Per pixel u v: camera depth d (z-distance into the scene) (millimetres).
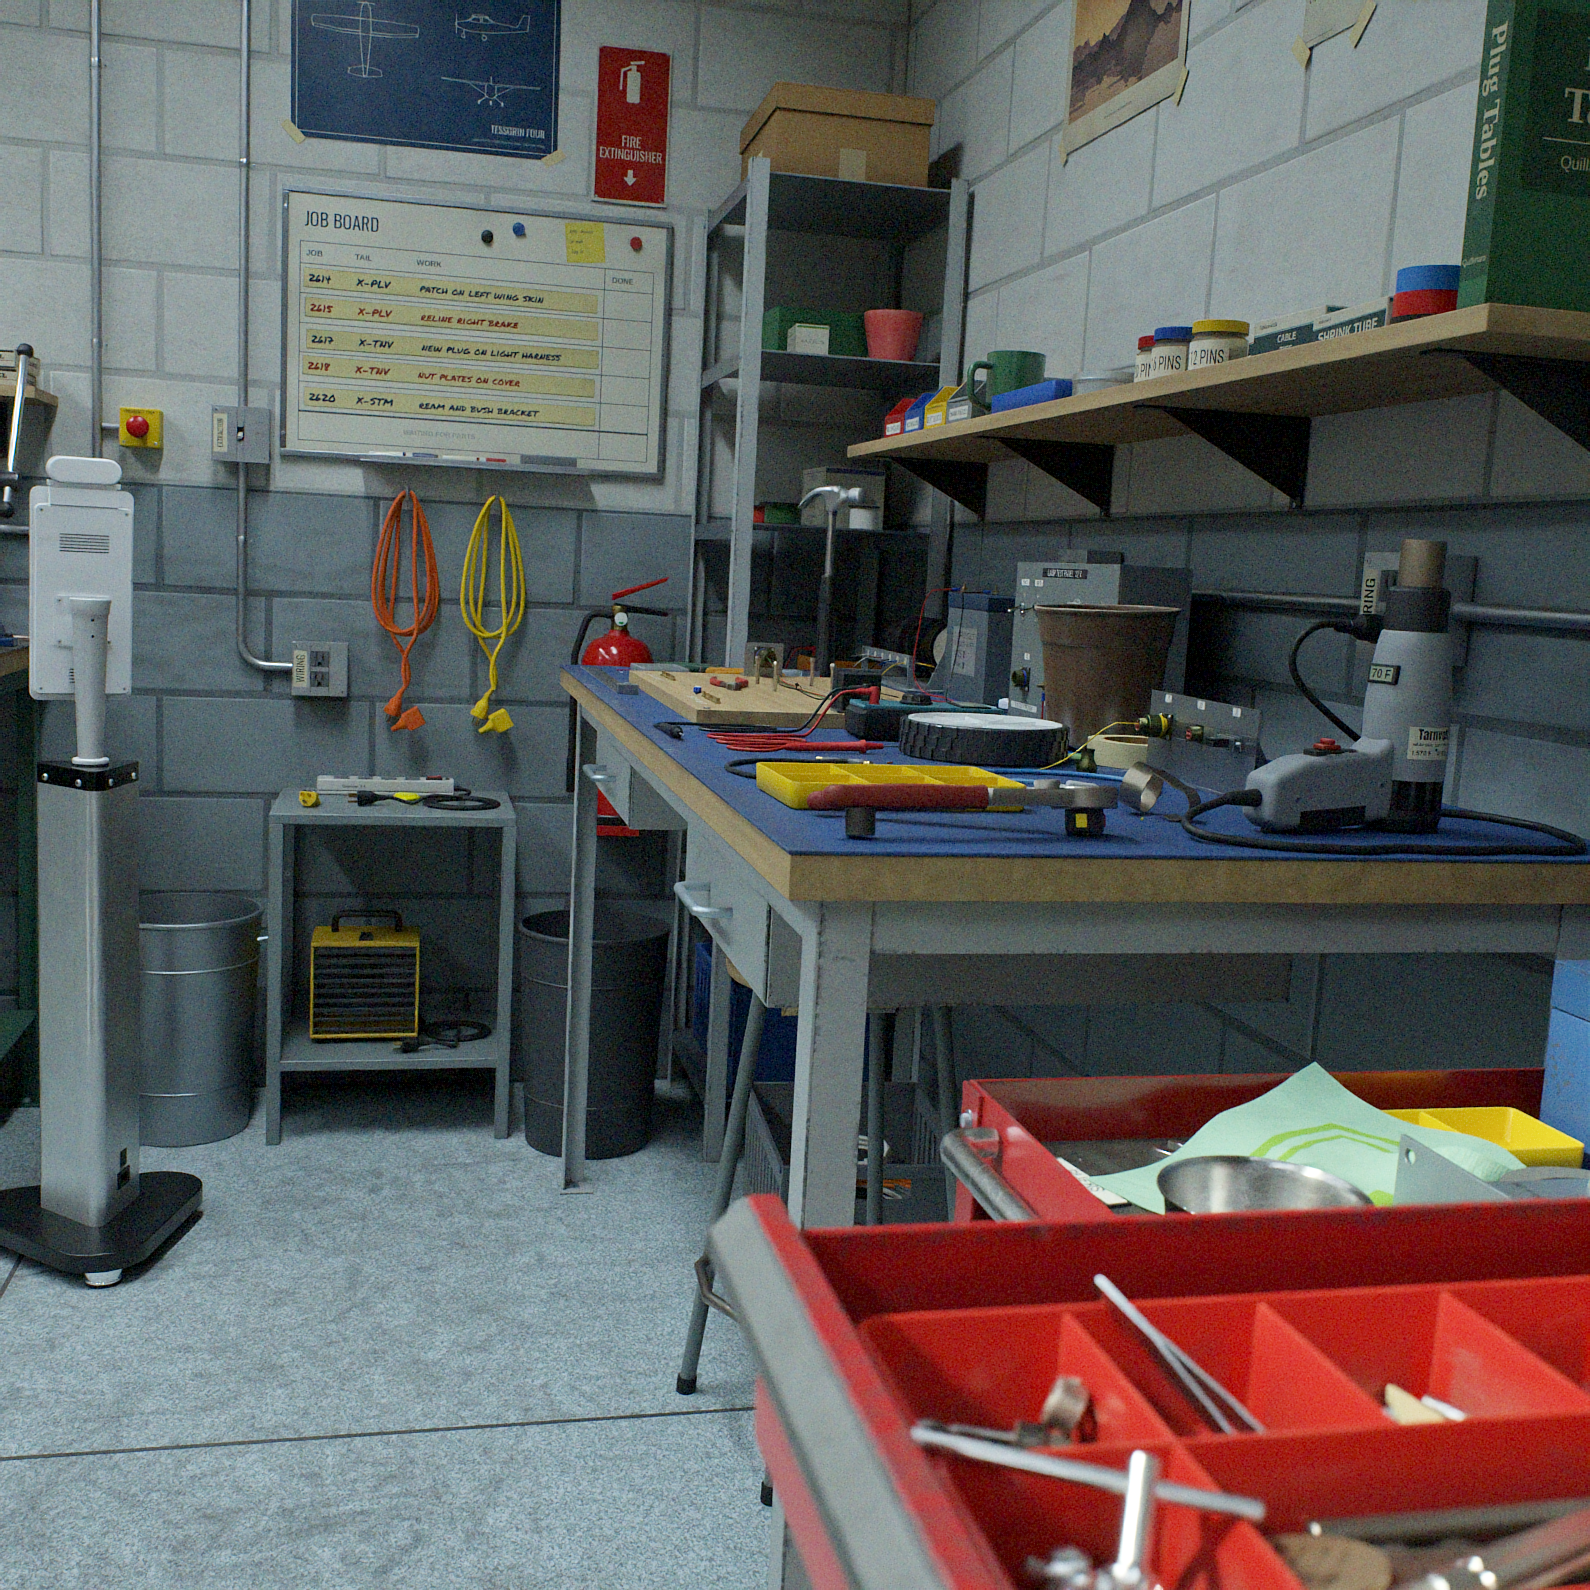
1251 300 1972
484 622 3355
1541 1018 1445
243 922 3034
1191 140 2134
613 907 3499
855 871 1135
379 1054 3123
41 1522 1872
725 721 1945
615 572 3401
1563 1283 475
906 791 1186
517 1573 1825
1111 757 1714
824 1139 1188
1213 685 2046
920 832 1226
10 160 3047
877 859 1137
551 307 3287
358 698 3323
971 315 2965
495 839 3395
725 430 3411
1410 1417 446
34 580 2485
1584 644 1402
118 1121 2572
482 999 3463
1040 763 1688
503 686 3382
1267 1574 335
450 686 3359
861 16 3355
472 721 3349
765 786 1386
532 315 3282
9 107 3034
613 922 3273
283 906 3318
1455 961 1565
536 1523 1921
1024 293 2712
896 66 3385
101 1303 2409
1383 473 1697
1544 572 1453
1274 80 1931
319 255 3178
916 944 1186
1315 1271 479
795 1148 1212
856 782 1361
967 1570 285
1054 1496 371
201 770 3273
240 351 3162
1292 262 1882
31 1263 2527
